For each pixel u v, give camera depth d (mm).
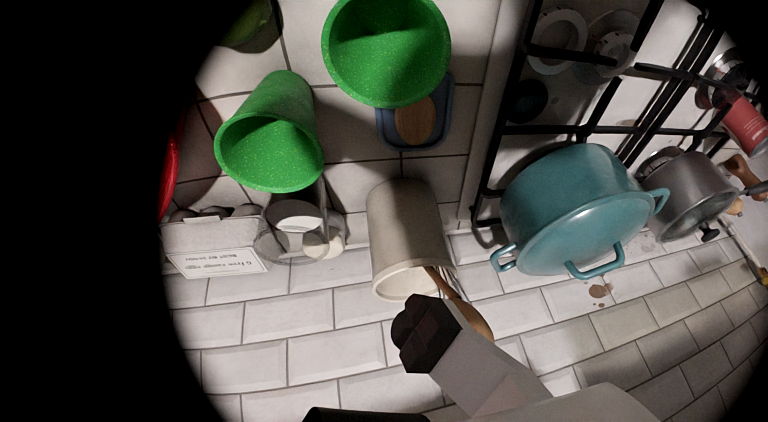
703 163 460
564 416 51
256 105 185
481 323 254
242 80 236
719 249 697
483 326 252
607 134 447
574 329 499
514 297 515
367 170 380
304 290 455
